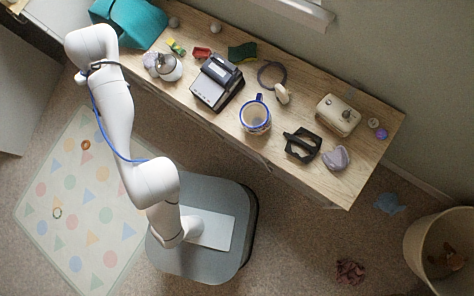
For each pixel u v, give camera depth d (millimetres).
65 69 1992
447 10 458
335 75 940
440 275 1201
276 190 1469
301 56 969
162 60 937
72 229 1640
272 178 1489
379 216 1337
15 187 1823
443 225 1255
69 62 2002
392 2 529
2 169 1891
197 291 1417
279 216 1433
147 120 1732
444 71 597
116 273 1516
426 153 1004
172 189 555
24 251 1682
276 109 930
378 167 1396
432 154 979
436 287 1075
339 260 1296
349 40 729
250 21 968
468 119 678
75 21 1223
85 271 1555
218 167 1564
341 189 826
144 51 1102
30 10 1019
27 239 1699
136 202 526
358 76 856
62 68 1975
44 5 1058
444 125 777
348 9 629
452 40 508
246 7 900
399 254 1274
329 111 807
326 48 831
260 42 1006
